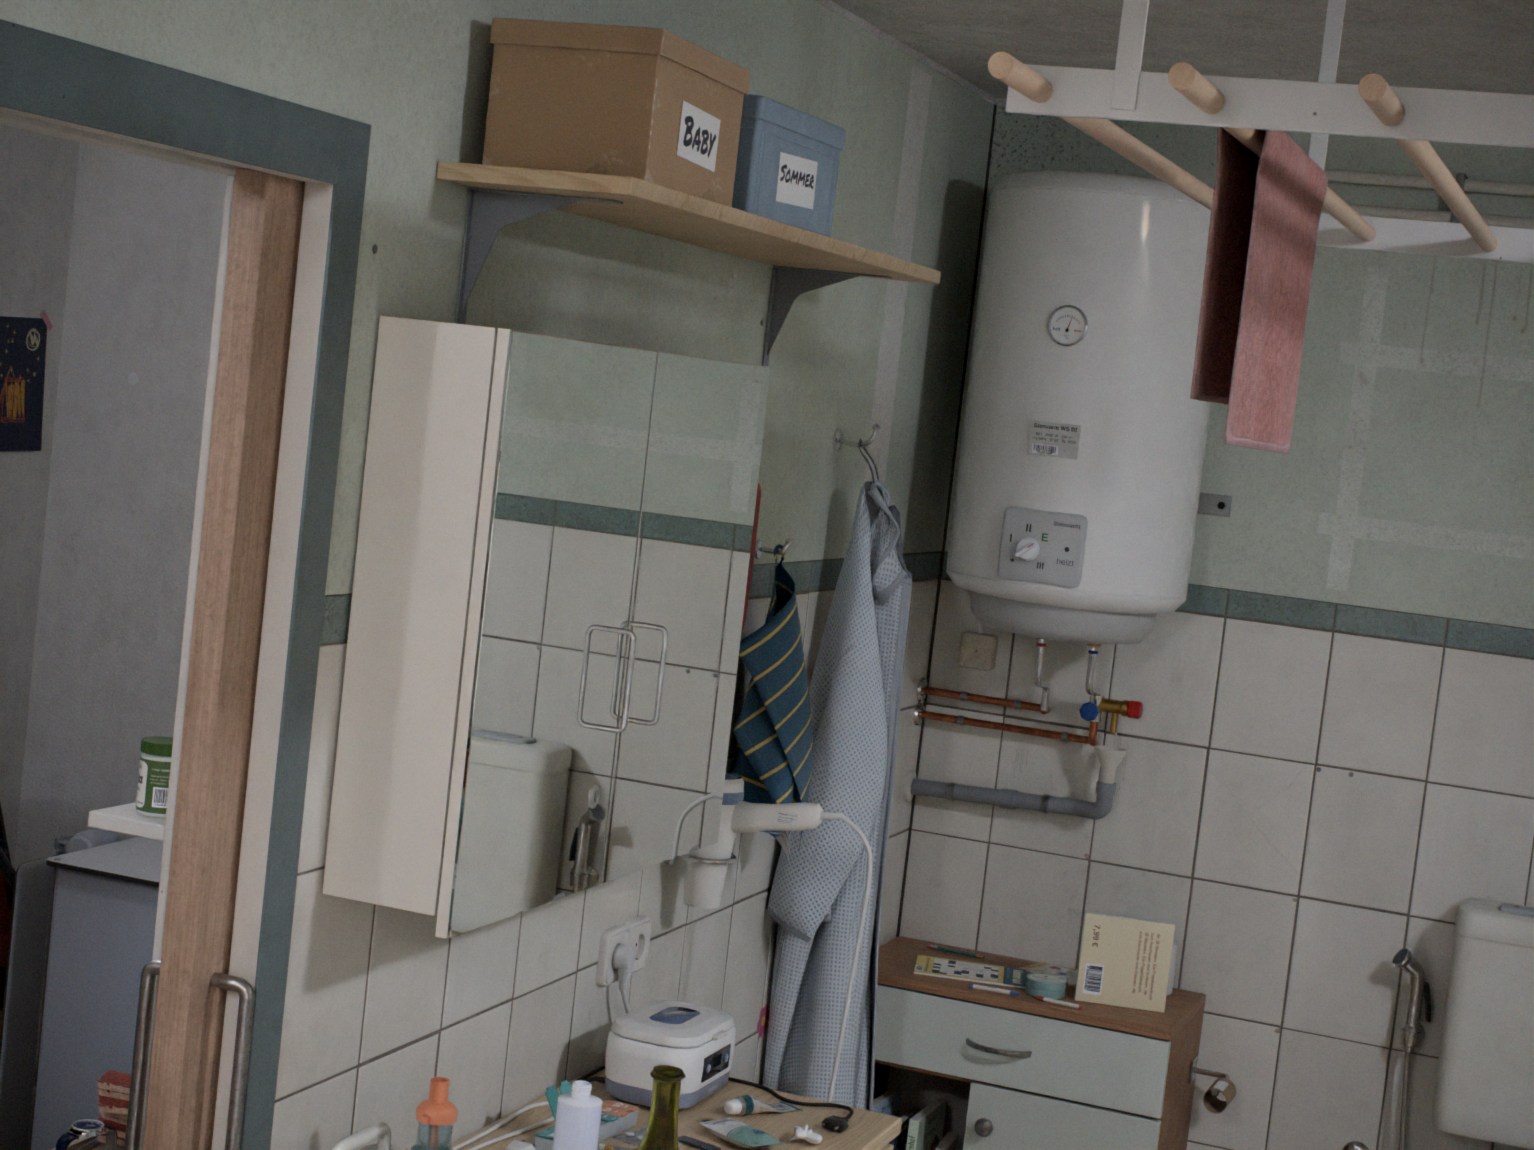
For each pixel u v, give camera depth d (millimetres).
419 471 2671
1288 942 4671
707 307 3570
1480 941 4404
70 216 5574
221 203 5444
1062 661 4808
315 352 2579
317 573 2631
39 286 5503
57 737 5641
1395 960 4530
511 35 2779
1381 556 4588
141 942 4371
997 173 4823
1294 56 3912
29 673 5652
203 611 2563
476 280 2852
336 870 2723
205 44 2318
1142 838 4763
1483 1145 4556
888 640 4163
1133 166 4728
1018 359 4366
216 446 2551
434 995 3033
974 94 4683
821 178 3276
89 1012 4412
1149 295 4304
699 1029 3387
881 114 4187
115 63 2188
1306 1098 4668
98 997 4404
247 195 2529
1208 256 2271
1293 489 4641
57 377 5606
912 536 4682
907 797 4858
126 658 5568
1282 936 4674
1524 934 4374
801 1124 3370
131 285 5533
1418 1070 4593
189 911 2581
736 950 4054
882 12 3934
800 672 3847
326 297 2574
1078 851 4809
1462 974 4418
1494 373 4506
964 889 4892
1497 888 4533
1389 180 4517
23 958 4531
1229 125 2092
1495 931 4392
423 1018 3013
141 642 5553
